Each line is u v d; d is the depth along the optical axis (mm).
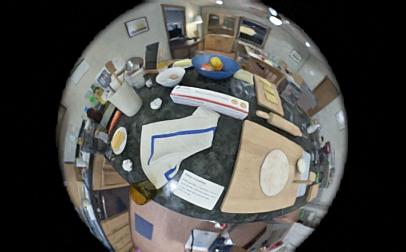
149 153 285
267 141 278
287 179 222
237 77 416
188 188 251
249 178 240
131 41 372
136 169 264
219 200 238
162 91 381
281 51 1118
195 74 423
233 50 2364
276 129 319
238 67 342
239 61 1337
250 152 267
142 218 779
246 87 396
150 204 913
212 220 211
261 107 355
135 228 627
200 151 291
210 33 1759
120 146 286
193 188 252
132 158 277
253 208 200
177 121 324
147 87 402
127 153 282
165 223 808
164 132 310
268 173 234
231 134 310
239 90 384
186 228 797
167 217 857
